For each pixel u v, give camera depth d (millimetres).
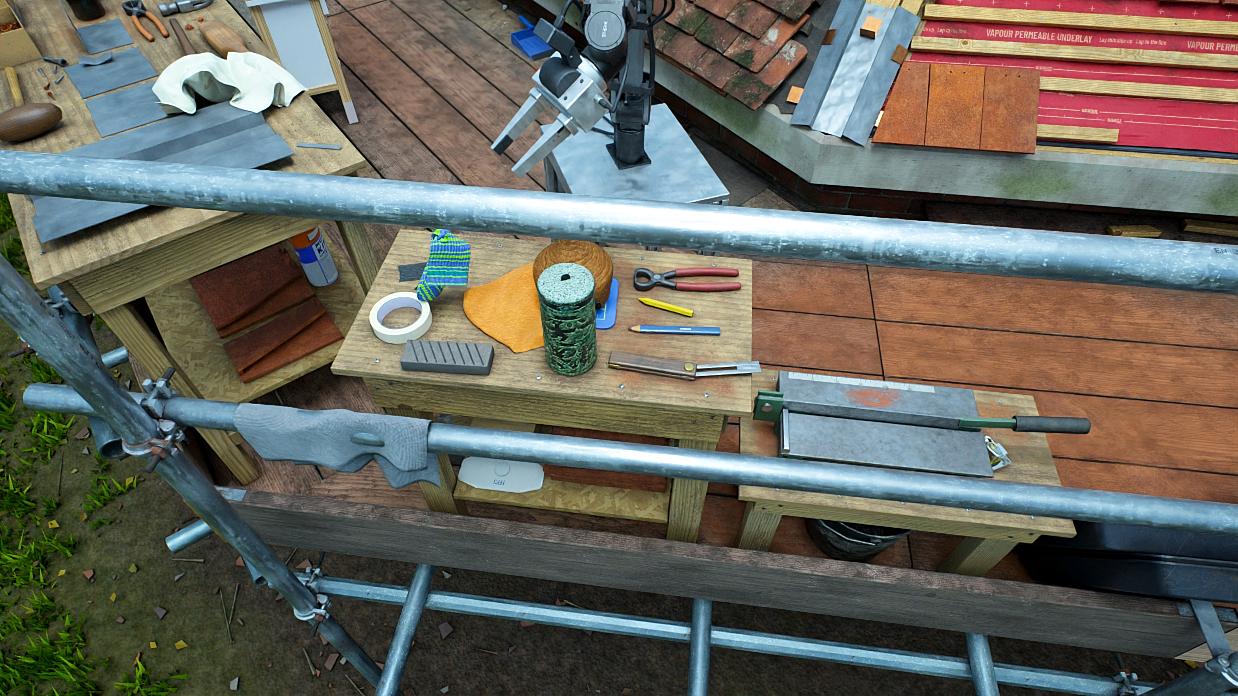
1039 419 1322
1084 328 2176
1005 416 1482
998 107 2135
